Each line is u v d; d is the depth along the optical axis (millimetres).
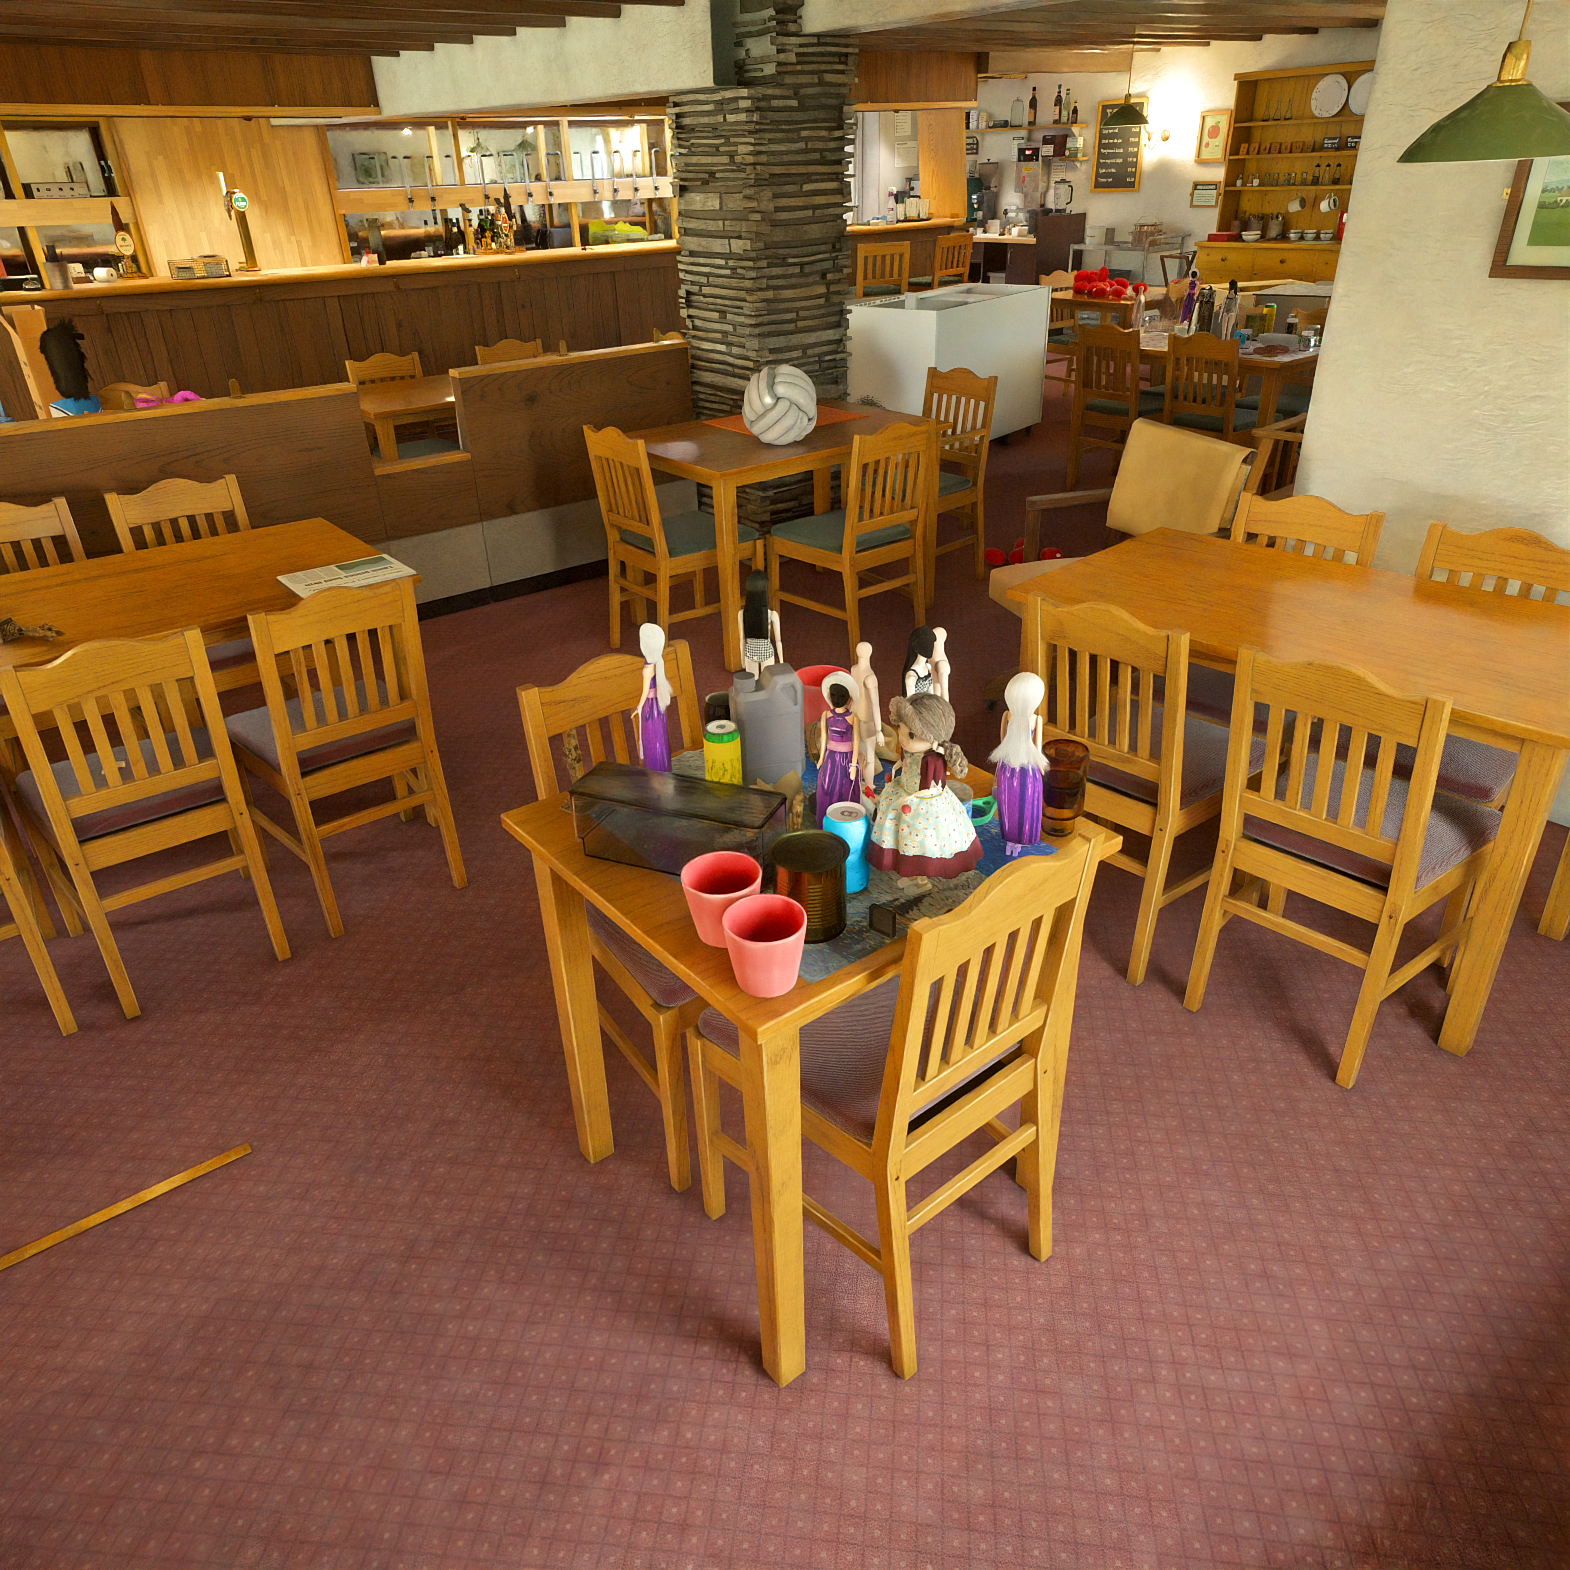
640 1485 1693
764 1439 1745
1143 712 2395
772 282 4805
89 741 3956
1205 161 9513
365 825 3393
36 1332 1958
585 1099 2147
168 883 2633
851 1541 1618
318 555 3214
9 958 2880
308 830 2790
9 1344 1941
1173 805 2448
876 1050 1791
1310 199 8981
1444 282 3005
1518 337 2914
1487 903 2260
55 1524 1687
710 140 4700
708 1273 2000
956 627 4636
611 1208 2129
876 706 1798
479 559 4932
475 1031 2574
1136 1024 2523
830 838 1584
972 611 4789
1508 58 2068
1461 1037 2395
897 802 1592
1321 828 2222
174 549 3299
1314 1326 1884
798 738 1940
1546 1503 1646
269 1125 2346
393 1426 1785
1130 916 2874
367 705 3004
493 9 4371
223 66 6108
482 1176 2207
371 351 7285
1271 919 2369
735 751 1833
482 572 4961
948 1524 1634
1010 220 11179
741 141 4580
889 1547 1610
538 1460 1730
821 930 1558
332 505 4488
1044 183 10696
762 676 1919
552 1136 2289
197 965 2825
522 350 6125
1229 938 2784
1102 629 2364
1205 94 9386
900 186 11636
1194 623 2557
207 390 6818
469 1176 2208
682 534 4272
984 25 6812
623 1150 2250
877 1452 1723
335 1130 2327
